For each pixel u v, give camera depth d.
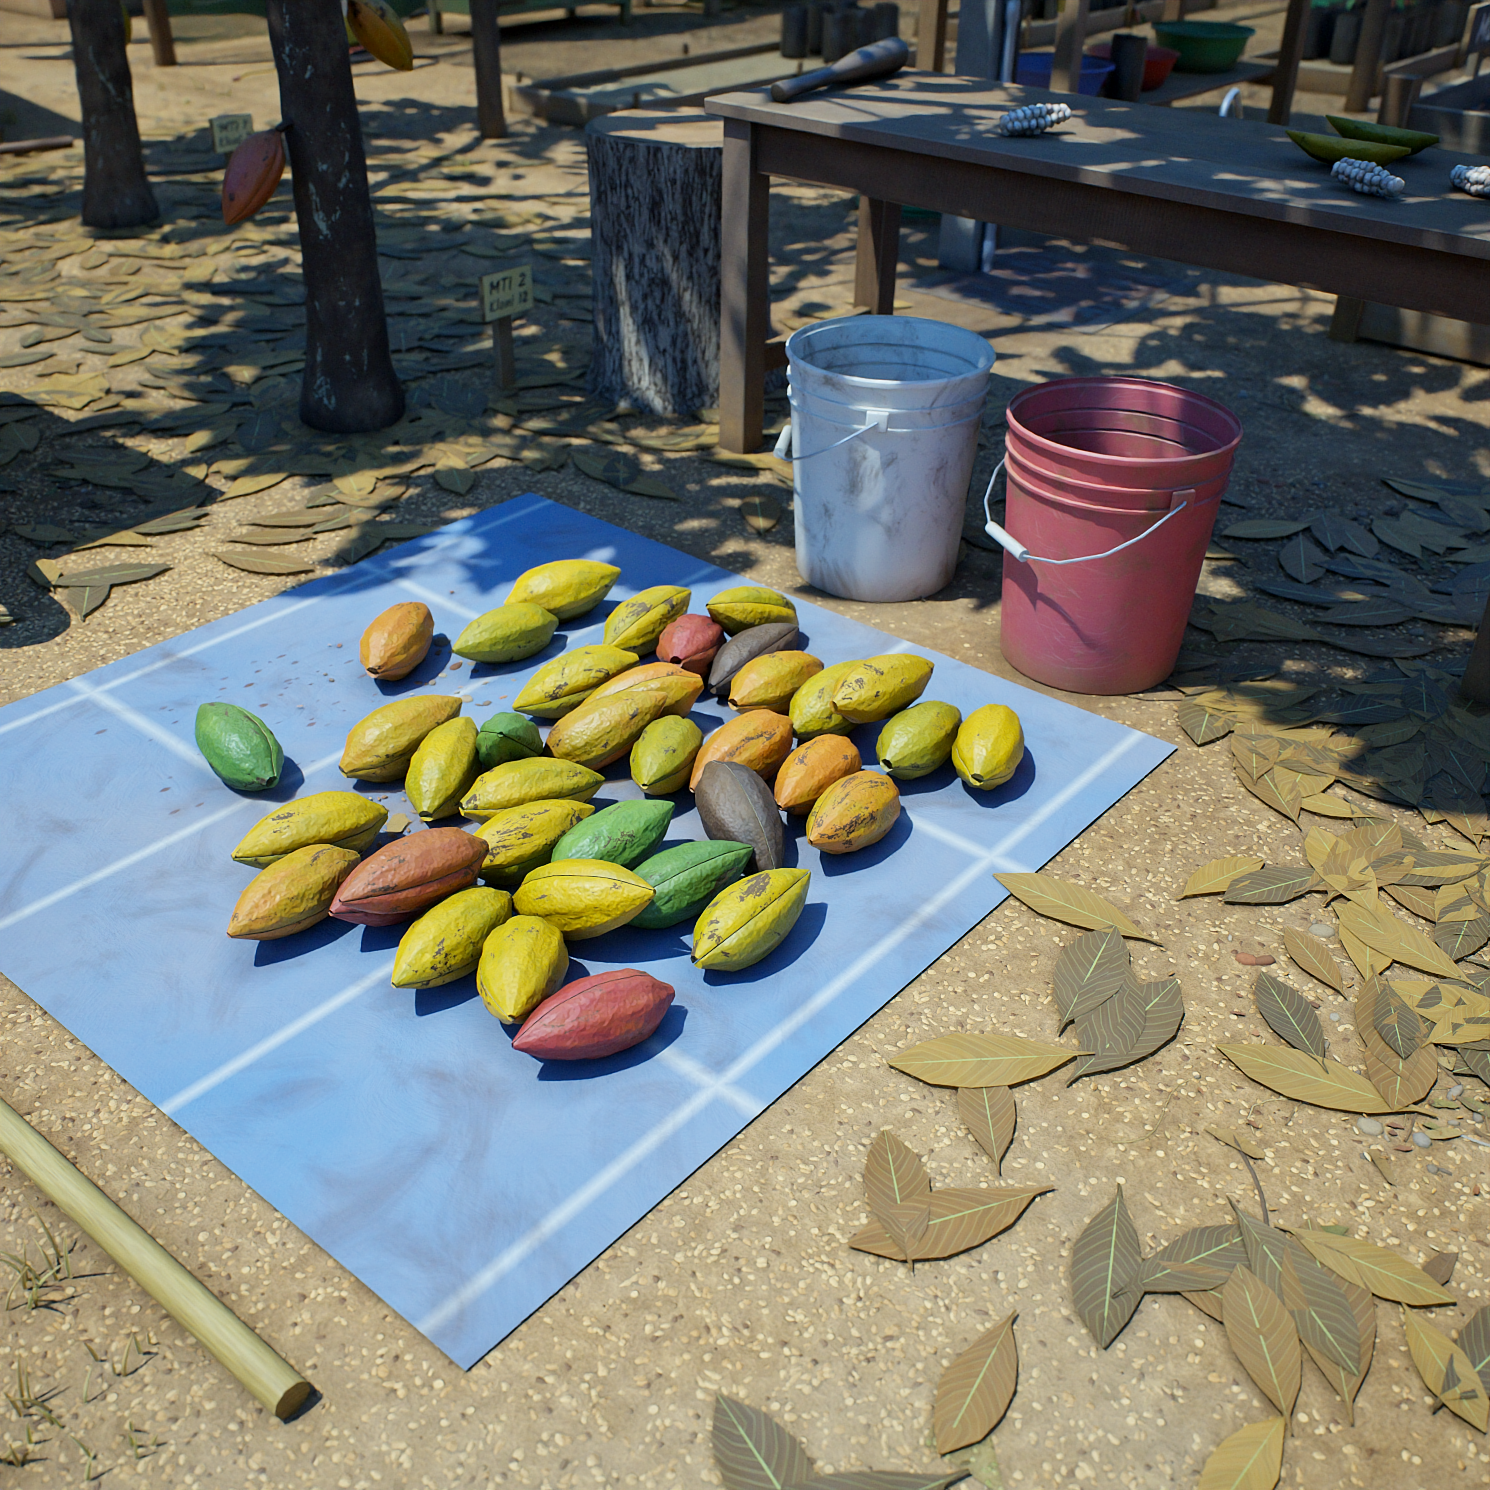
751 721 1.940
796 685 2.065
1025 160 2.277
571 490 2.758
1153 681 2.197
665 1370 1.264
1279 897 1.795
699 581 2.458
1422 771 2.023
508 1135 1.469
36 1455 1.192
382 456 2.855
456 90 5.938
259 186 2.666
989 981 1.672
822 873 1.821
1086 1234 1.381
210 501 2.684
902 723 1.947
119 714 2.091
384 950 1.693
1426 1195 1.432
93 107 4.029
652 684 2.014
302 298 3.662
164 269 3.866
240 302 3.634
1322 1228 1.395
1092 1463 1.201
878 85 2.735
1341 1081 1.547
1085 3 4.272
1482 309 1.986
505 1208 1.395
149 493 2.700
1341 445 3.003
